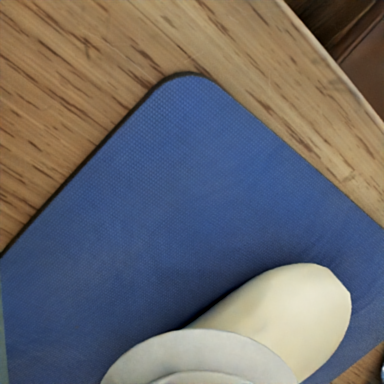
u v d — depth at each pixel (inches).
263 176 9.23
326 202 9.89
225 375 4.70
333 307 9.77
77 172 8.40
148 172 8.66
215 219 9.49
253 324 9.40
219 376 4.69
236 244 9.93
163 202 9.04
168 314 10.51
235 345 4.90
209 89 8.11
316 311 9.54
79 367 10.79
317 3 41.08
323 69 8.56
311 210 9.91
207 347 4.87
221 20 7.73
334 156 9.57
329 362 12.79
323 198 9.82
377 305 12.01
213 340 4.88
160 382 4.70
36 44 7.28
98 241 9.16
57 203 8.57
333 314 9.82
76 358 10.62
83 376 10.98
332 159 9.60
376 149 9.71
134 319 10.38
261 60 8.23
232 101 8.31
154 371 4.88
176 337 4.89
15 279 9.19
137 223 9.15
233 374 4.86
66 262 9.25
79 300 9.79
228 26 7.80
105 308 10.04
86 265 9.38
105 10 7.26
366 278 11.37
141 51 7.71
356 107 9.11
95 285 9.68
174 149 8.54
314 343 9.78
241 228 9.74
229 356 4.88
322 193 9.75
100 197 8.70
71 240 9.02
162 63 7.89
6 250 8.89
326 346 10.07
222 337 4.89
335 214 10.11
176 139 8.45
